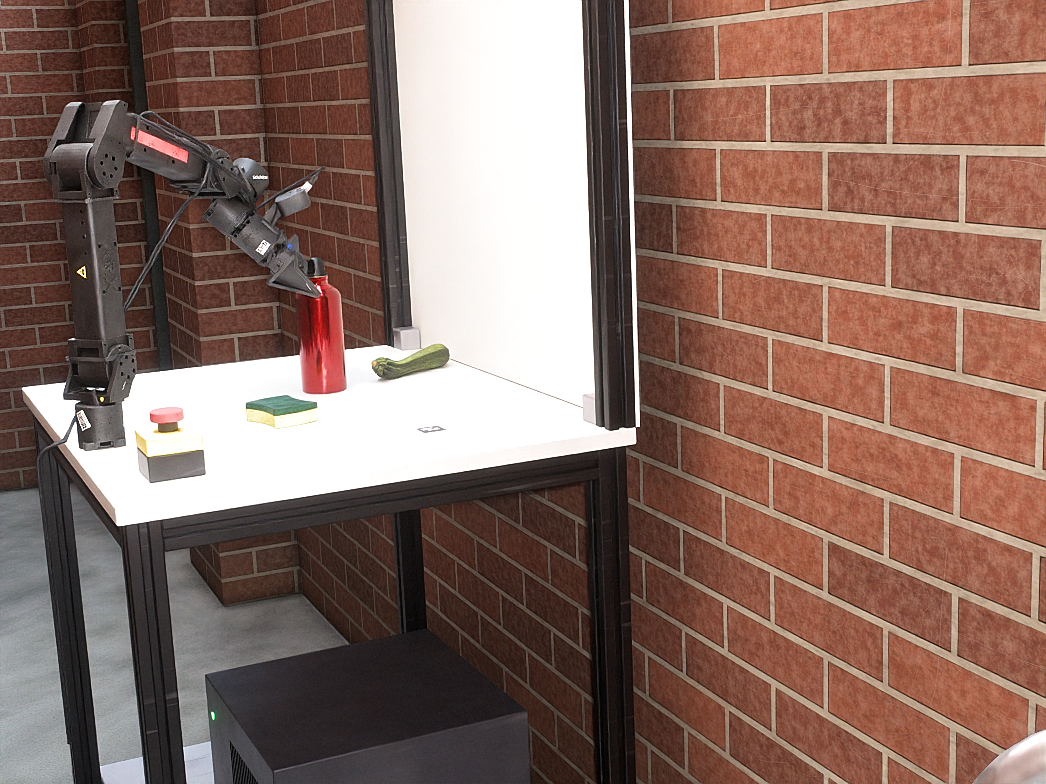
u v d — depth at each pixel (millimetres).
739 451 1864
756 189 1755
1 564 4518
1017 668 1438
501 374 2293
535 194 2101
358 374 2377
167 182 4027
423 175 2487
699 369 1931
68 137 1925
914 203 1493
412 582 2711
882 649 1637
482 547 2754
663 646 2124
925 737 1585
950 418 1483
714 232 1855
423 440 1895
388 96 2547
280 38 3607
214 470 1787
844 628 1699
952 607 1517
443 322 2489
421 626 2723
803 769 1818
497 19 2143
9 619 4018
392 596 3320
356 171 3180
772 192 1725
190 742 3183
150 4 3934
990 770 883
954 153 1430
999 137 1371
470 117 2276
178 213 2051
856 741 1705
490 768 2033
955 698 1531
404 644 2313
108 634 3867
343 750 1944
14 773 3074
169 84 3833
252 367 2485
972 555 1478
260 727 2028
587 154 1858
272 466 1794
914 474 1547
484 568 2758
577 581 2374
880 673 1646
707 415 1927
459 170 2342
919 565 1558
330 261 3447
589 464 1916
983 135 1390
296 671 2223
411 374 2357
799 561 1769
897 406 1559
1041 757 856
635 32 1978
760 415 1808
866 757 1691
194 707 3368
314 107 3412
